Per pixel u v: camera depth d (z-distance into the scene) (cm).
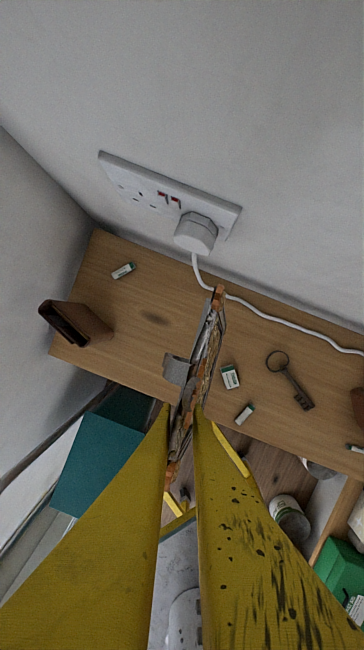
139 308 52.0
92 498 69.4
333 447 52.6
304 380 52.0
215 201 23.9
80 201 43.8
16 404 52.6
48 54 15.3
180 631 49.8
